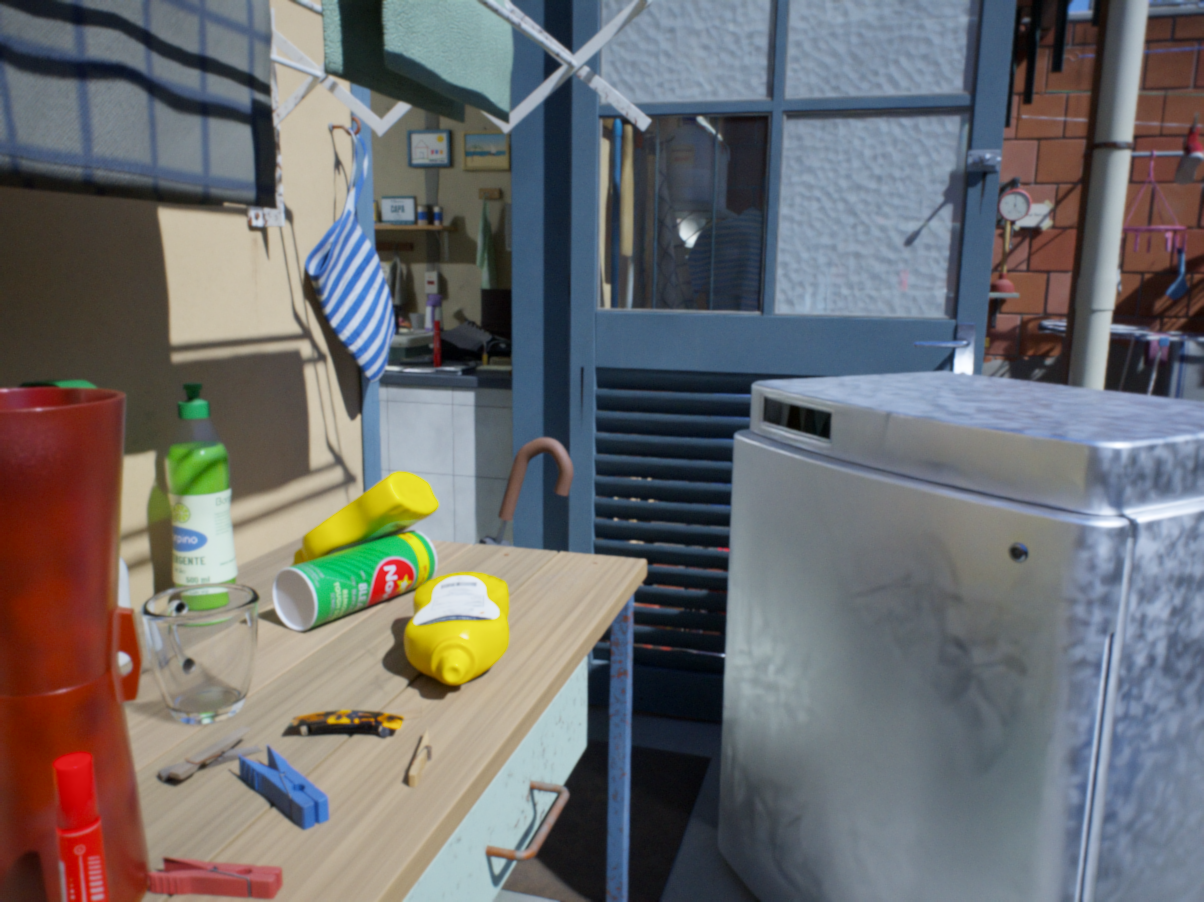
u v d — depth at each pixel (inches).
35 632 19.25
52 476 18.67
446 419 104.13
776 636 64.14
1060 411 55.51
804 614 61.07
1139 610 46.97
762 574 65.33
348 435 56.61
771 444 64.05
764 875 67.54
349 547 42.31
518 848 31.95
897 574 53.74
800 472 60.42
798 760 62.79
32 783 19.77
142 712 31.09
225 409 45.47
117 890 21.01
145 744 29.02
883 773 56.01
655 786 86.07
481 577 37.99
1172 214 156.86
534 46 91.98
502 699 32.37
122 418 20.16
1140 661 47.80
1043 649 47.09
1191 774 52.22
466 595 36.13
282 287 49.24
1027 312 178.51
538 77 92.41
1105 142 82.00
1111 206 82.70
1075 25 168.25
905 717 54.22
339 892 22.24
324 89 51.76
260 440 48.31
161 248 40.67
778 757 64.88
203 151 30.97
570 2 90.41
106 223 37.70
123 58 27.06
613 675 48.69
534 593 43.09
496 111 38.35
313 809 24.75
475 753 28.72
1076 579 45.64
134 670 21.17
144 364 40.16
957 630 50.79
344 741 29.51
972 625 50.02
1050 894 48.67
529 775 32.60
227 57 31.73
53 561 19.08
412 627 33.91
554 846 76.85
